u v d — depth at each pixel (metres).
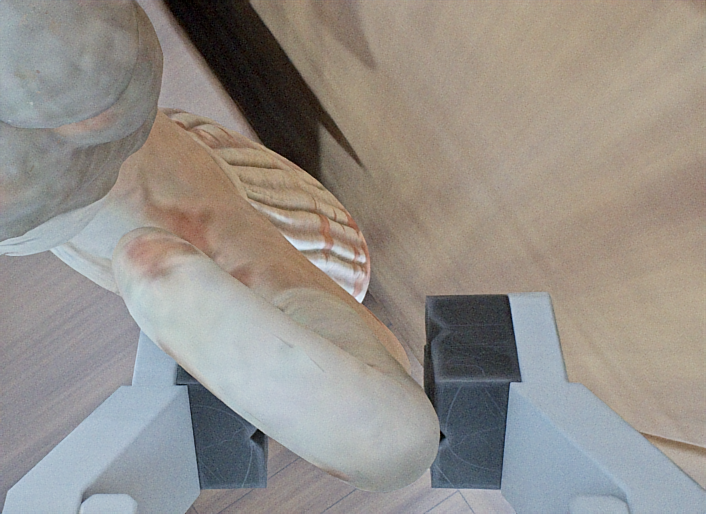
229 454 0.157
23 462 0.638
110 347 0.639
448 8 0.331
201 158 0.218
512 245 0.454
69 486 0.137
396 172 0.602
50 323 0.642
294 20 0.595
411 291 0.906
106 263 0.217
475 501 1.382
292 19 0.599
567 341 0.474
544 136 0.324
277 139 1.163
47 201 0.158
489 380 0.147
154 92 0.155
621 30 0.231
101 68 0.137
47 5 0.130
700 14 0.198
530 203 0.386
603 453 0.136
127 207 0.206
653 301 0.328
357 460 0.134
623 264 0.332
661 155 0.254
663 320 0.331
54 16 0.131
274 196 0.278
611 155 0.283
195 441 0.155
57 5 0.131
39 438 0.639
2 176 0.151
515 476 0.152
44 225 0.171
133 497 0.146
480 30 0.316
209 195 0.212
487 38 0.315
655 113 0.242
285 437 0.133
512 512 1.378
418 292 0.865
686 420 0.379
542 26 0.270
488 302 0.157
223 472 0.159
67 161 0.156
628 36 0.230
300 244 0.290
